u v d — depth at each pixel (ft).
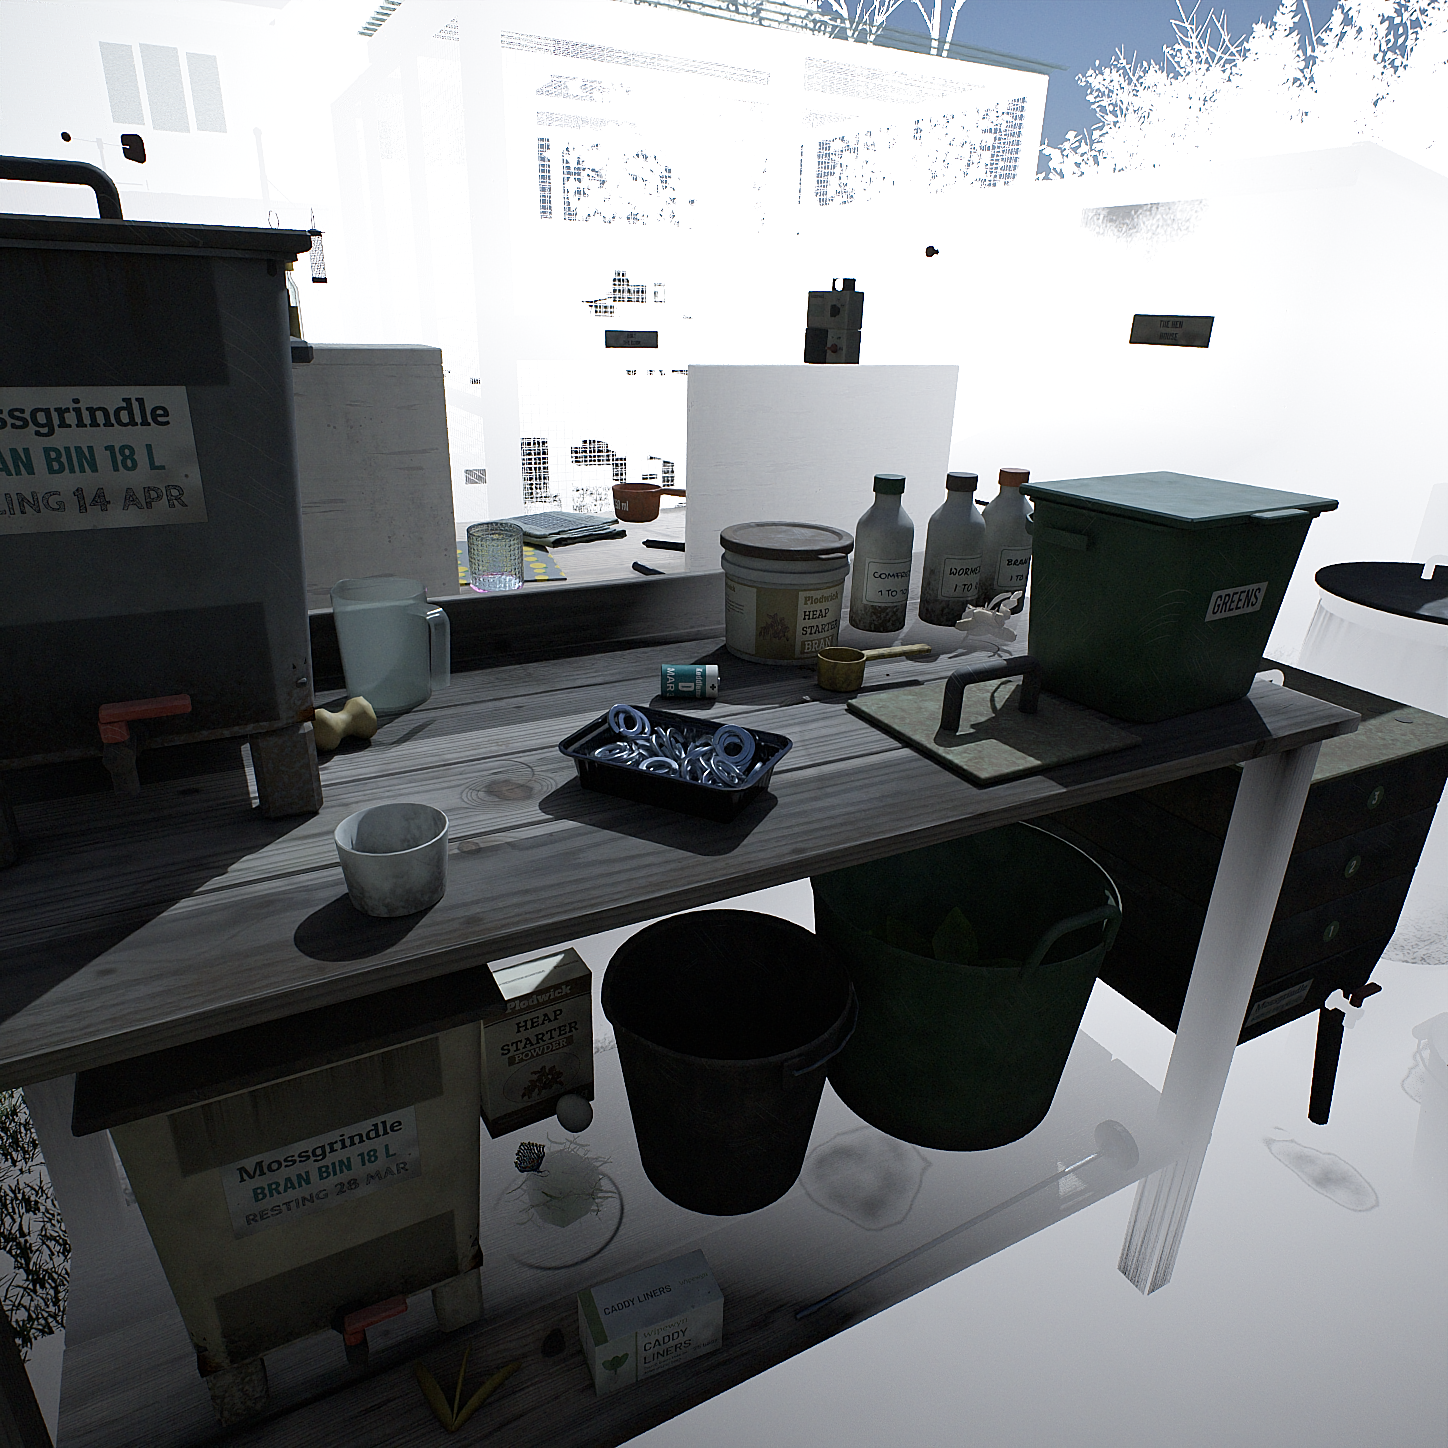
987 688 3.450
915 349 8.968
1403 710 4.738
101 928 2.065
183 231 1.892
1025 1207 3.798
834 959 3.866
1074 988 3.740
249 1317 2.832
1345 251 5.855
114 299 1.915
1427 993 5.824
